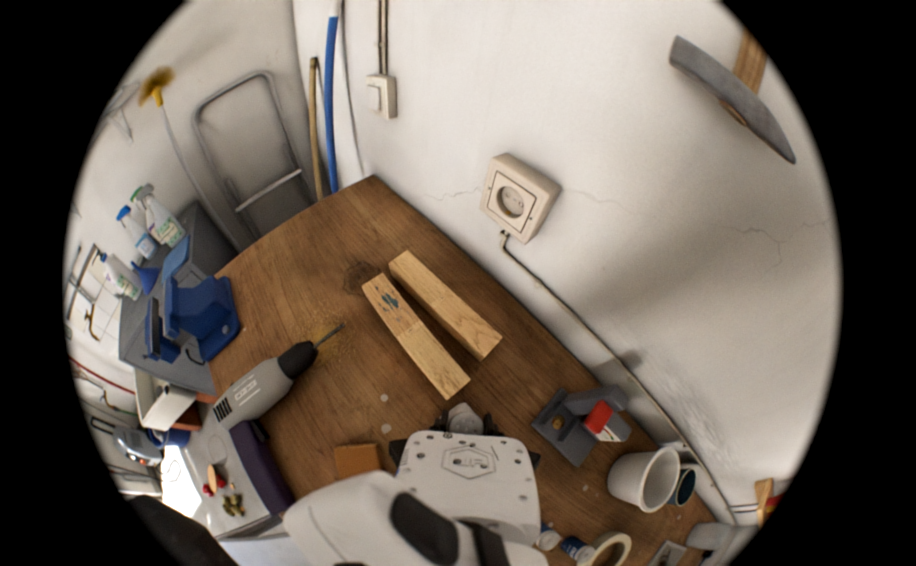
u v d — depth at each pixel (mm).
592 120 156
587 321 312
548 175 233
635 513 208
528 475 122
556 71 145
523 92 185
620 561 135
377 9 183
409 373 339
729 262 110
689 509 169
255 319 345
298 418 278
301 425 274
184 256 392
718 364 146
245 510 551
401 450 170
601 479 259
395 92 313
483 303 410
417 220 494
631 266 211
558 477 267
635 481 192
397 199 524
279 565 140
